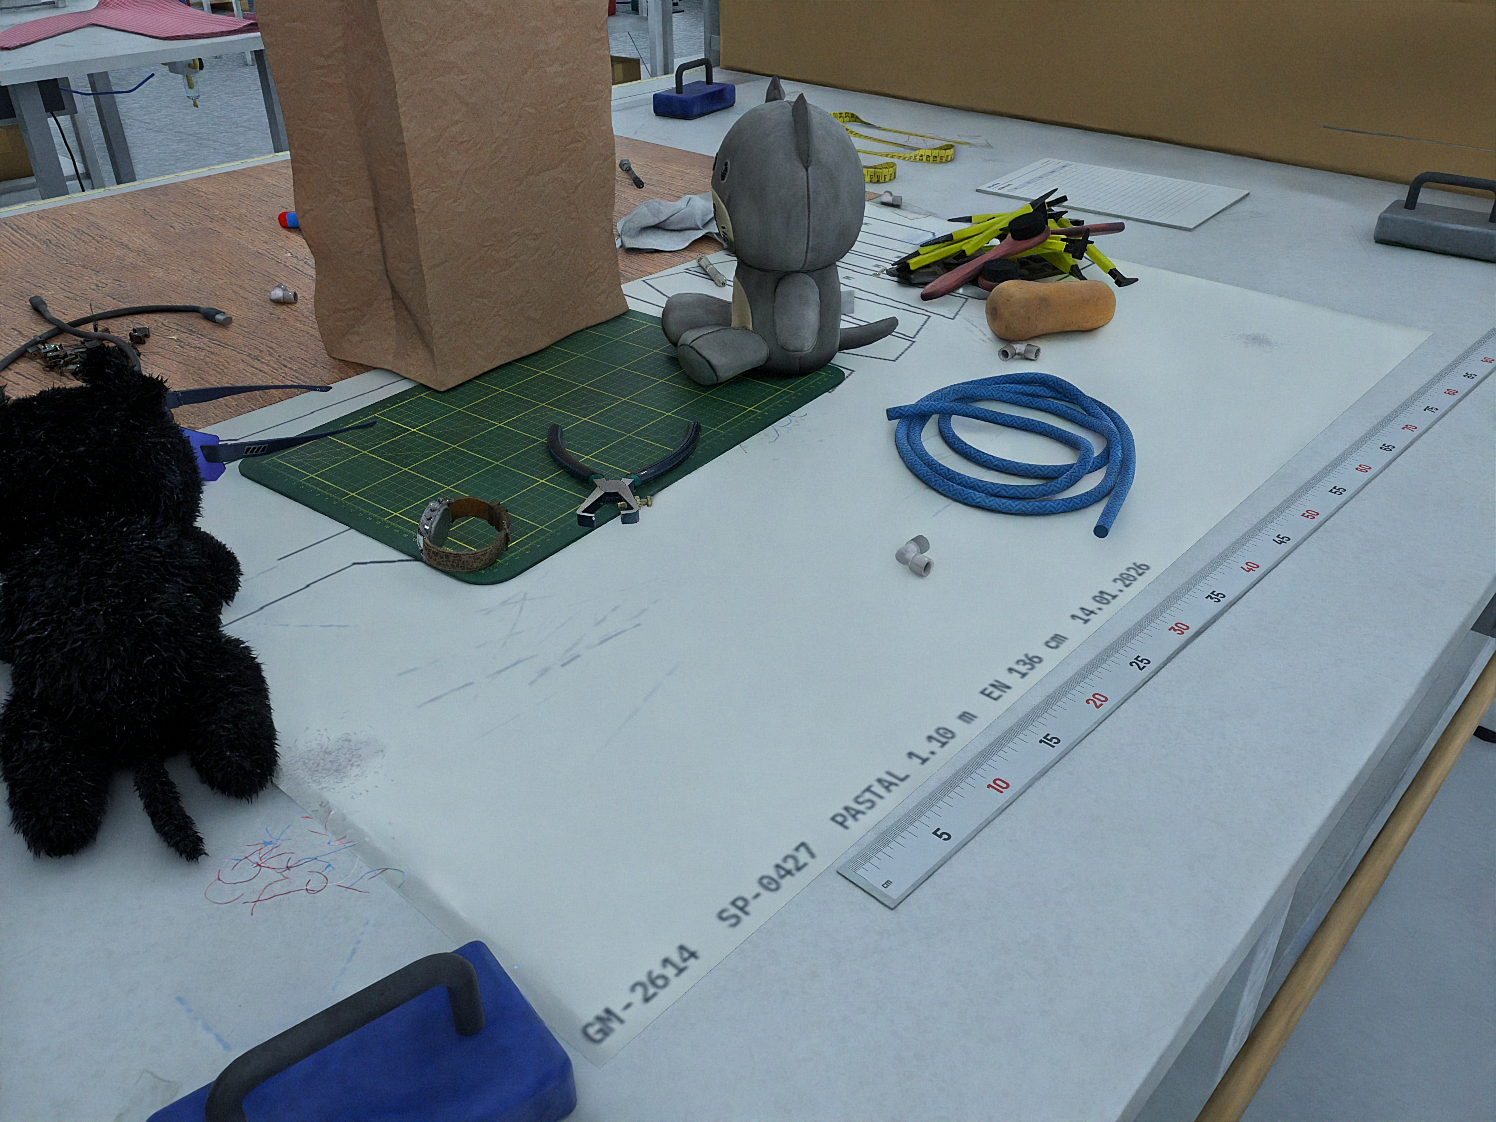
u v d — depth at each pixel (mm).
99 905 579
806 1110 487
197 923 569
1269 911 592
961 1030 518
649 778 653
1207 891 584
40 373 1120
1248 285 1317
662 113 2033
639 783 650
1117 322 1224
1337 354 1151
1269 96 1735
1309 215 1539
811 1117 484
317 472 947
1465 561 837
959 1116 485
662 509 902
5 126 4139
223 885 589
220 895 584
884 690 717
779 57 2287
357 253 1070
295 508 905
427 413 1038
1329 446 987
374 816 629
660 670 734
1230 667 735
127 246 1443
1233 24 1720
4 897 583
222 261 1394
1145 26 1804
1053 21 1897
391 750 673
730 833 618
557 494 916
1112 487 916
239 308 1264
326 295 1108
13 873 597
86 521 679
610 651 751
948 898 581
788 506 905
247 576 826
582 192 1137
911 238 1463
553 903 579
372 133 986
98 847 611
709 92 2035
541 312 1144
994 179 1692
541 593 807
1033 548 853
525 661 743
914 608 790
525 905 578
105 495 695
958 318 1235
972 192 1636
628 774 656
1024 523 883
